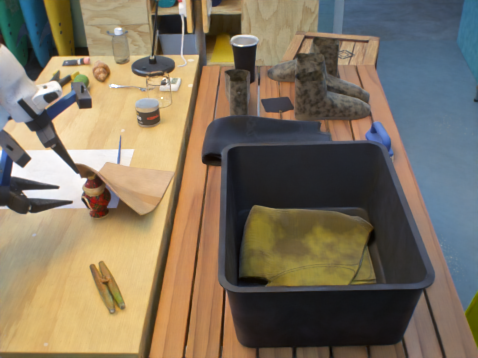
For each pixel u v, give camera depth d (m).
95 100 2.155
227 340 1.319
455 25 5.060
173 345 1.312
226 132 1.946
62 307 1.344
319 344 1.289
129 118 2.040
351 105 2.075
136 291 1.378
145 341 1.375
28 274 1.433
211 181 1.813
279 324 1.243
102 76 2.254
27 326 1.302
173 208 1.817
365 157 1.605
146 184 1.714
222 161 1.532
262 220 1.545
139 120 1.981
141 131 1.967
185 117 2.035
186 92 2.186
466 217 2.993
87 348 1.248
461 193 3.155
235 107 2.072
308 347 1.298
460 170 3.326
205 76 2.408
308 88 2.024
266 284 1.446
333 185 1.647
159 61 2.363
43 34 4.322
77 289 1.388
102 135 1.953
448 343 1.296
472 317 1.771
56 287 1.395
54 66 2.404
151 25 4.185
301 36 3.641
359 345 1.294
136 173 1.760
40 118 1.411
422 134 3.647
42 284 1.405
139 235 1.539
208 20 2.392
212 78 2.391
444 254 2.779
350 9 5.442
